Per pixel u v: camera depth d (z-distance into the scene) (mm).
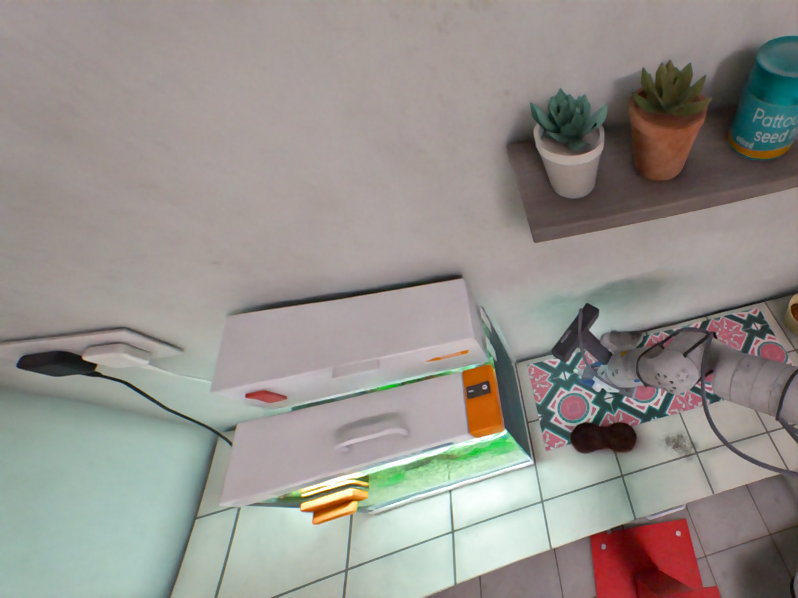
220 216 488
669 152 420
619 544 1462
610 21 418
